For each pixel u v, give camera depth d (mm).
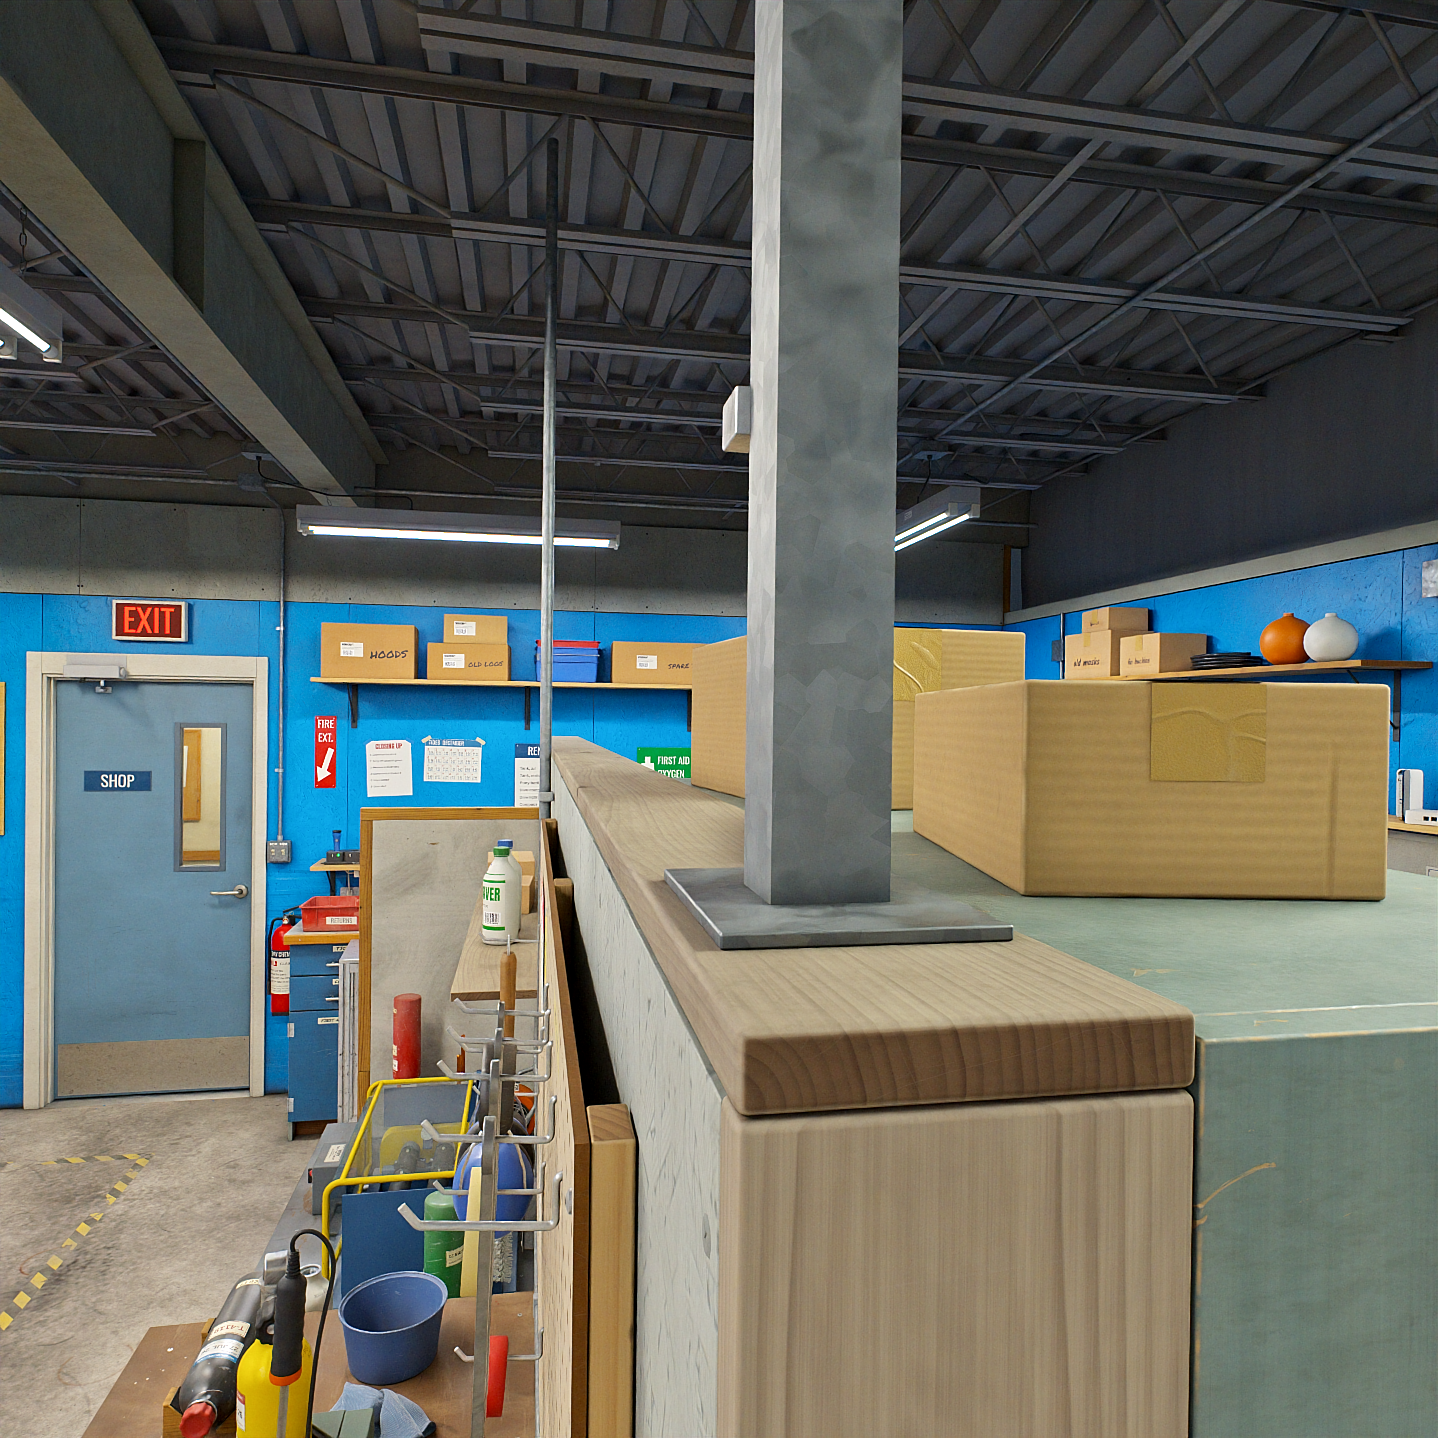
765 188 339
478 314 3252
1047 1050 220
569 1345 398
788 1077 208
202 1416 1299
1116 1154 223
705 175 2410
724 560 5242
